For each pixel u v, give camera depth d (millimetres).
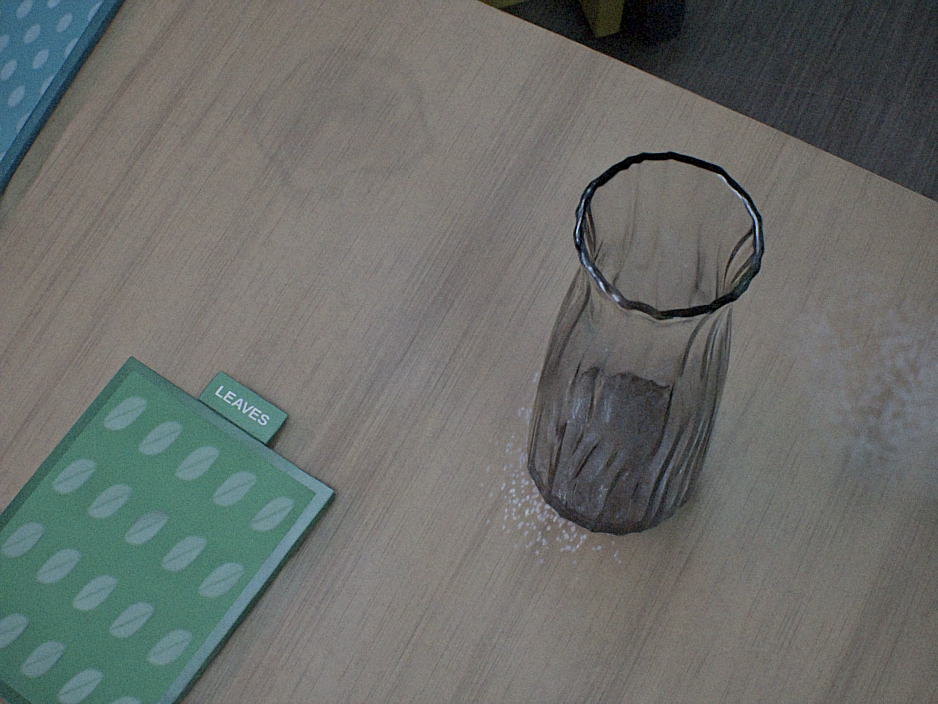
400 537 761
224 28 880
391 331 805
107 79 866
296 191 837
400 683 732
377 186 839
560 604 748
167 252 822
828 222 832
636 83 866
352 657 737
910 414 788
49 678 722
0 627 731
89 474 763
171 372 795
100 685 721
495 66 870
